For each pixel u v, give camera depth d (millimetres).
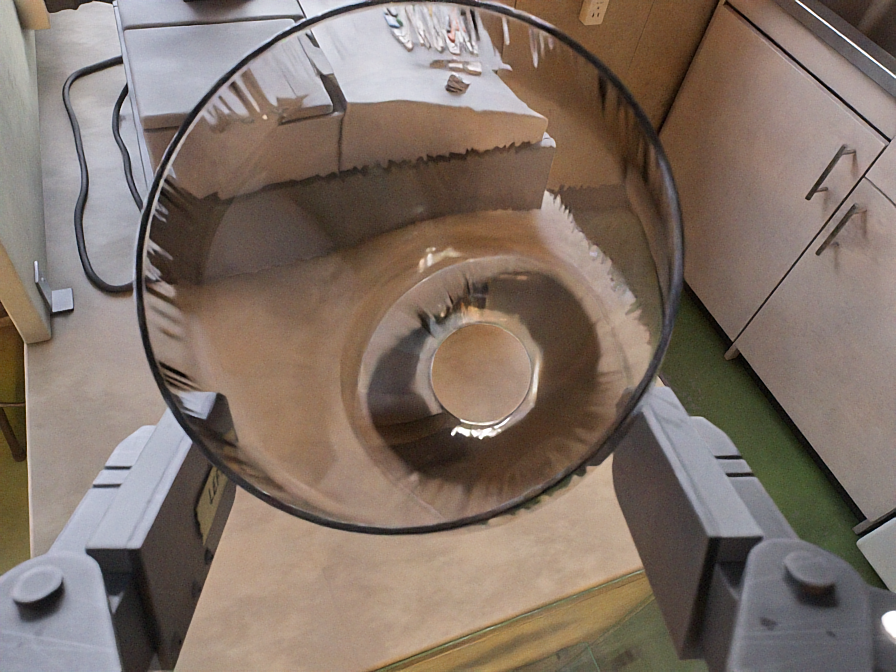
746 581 73
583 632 651
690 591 86
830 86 1371
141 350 553
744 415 1711
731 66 1573
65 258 603
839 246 1409
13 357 1557
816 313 1497
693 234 1810
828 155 1388
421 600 458
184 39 529
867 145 1306
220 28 545
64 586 73
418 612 453
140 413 518
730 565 81
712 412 1705
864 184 1328
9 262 477
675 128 1789
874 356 1386
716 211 1714
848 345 1438
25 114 643
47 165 672
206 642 426
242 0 576
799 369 1573
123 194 660
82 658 65
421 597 460
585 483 528
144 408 521
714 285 1776
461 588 467
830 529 1541
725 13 1556
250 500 487
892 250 1303
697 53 1686
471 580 471
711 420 1689
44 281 549
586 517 510
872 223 1330
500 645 530
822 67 1379
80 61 785
